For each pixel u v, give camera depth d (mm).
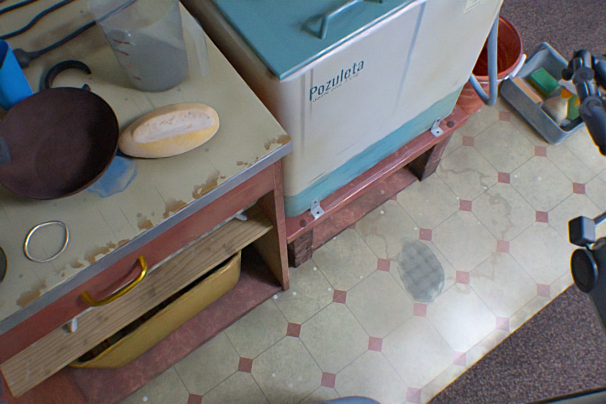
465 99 1715
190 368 1499
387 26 891
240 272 1576
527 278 1589
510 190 1707
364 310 1558
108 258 733
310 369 1493
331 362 1500
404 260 1617
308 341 1524
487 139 1785
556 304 1559
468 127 1805
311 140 1047
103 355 1247
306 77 860
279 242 1219
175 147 762
